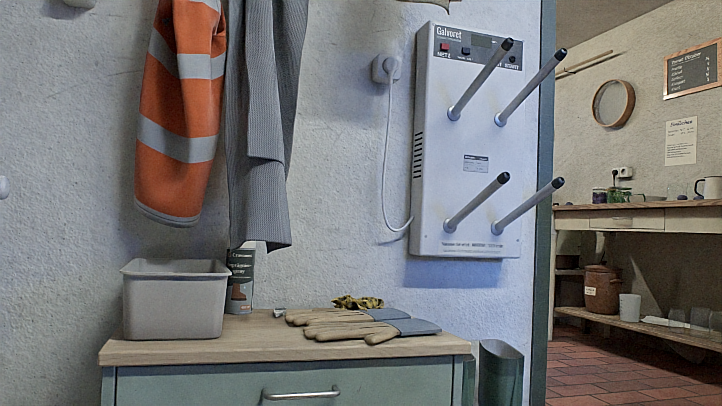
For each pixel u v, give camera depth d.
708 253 2.739
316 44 1.255
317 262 1.239
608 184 3.473
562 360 2.645
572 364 2.568
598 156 3.578
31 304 1.045
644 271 3.142
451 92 1.281
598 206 2.754
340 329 0.912
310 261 1.234
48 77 1.068
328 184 1.254
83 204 1.082
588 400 2.002
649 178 3.147
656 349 2.992
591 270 3.002
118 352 0.743
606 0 3.088
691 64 2.891
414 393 0.899
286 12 1.139
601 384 2.230
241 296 1.095
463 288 1.361
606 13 3.269
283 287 1.211
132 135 1.117
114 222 1.101
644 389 2.174
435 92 1.267
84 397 1.070
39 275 1.052
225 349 0.791
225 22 1.091
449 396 0.920
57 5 1.077
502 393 1.186
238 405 0.804
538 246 1.428
